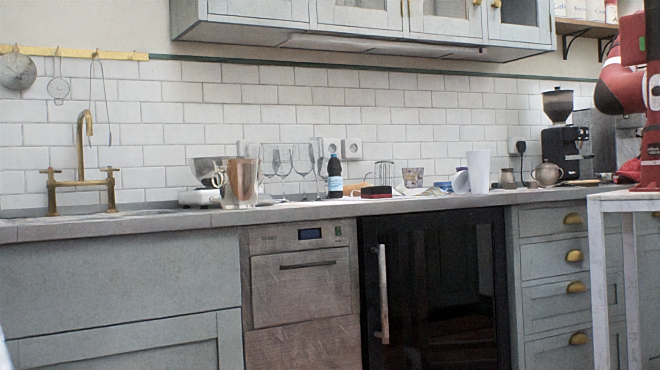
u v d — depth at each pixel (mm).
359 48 2581
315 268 1919
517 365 2267
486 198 2170
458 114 2935
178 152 2300
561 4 3058
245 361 1809
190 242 1696
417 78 2827
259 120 2455
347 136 2645
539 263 2321
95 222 1557
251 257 1820
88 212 2130
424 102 2842
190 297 1693
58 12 2118
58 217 1981
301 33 2277
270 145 2476
